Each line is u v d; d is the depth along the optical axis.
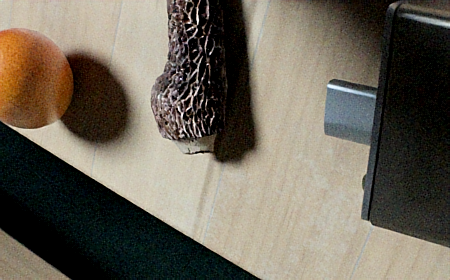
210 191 0.199
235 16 0.179
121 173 0.215
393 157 0.135
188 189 0.203
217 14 0.175
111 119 0.211
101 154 0.217
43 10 0.213
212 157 0.195
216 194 0.198
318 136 0.176
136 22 0.196
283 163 0.184
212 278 0.357
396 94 0.131
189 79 0.174
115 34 0.201
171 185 0.206
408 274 0.174
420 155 0.132
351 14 0.162
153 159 0.207
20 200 0.375
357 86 0.150
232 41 0.181
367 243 0.177
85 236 0.362
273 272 0.196
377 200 0.139
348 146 0.173
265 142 0.185
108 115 0.211
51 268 0.304
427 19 0.124
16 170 0.398
